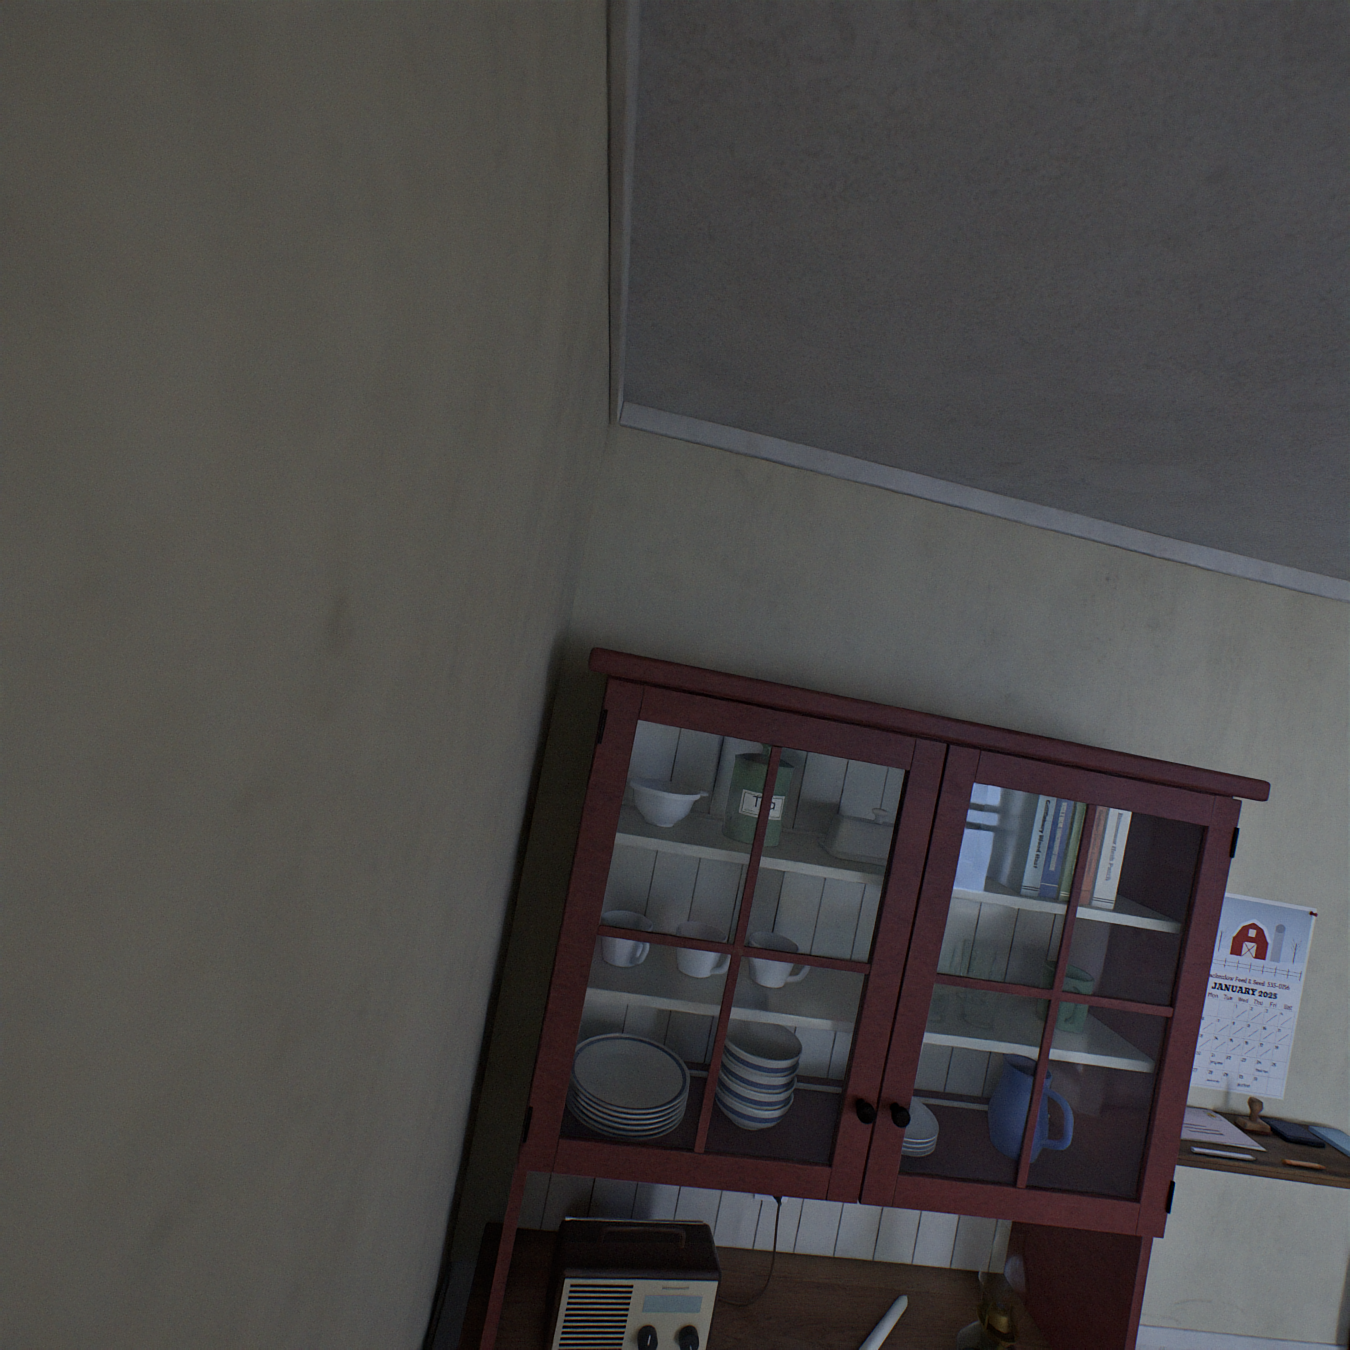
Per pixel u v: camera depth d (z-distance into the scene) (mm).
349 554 219
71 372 104
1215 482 1110
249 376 148
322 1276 361
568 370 620
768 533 1315
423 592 309
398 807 335
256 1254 257
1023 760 1035
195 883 165
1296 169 536
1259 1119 1430
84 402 107
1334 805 1486
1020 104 523
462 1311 1274
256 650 173
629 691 958
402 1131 514
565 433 687
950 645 1367
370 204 187
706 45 523
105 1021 142
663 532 1290
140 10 105
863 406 1092
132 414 117
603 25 465
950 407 1035
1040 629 1390
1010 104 524
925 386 986
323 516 195
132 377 116
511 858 996
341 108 164
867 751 1003
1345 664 1482
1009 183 597
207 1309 223
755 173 642
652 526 1288
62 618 111
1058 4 450
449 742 426
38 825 114
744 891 987
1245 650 1451
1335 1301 1510
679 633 1298
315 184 159
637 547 1285
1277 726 1464
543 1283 1159
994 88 514
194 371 130
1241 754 1455
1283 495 1110
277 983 226
